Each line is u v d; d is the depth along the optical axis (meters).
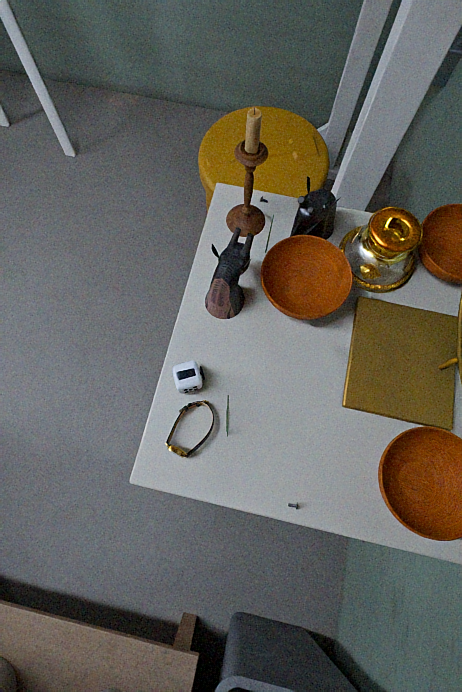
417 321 0.552
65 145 1.526
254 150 0.471
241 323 0.558
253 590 1.103
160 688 0.801
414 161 1.298
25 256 1.420
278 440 0.508
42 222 1.465
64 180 1.525
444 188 0.999
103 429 1.234
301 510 0.482
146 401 1.263
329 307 0.535
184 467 0.496
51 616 0.840
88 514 1.157
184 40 1.409
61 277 1.396
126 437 1.227
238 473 0.495
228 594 1.099
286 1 1.227
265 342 0.549
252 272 0.583
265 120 1.118
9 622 0.833
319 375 0.536
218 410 0.519
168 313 1.359
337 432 0.512
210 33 1.366
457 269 0.581
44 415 1.245
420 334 0.546
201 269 0.583
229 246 0.501
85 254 1.426
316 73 1.413
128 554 1.126
